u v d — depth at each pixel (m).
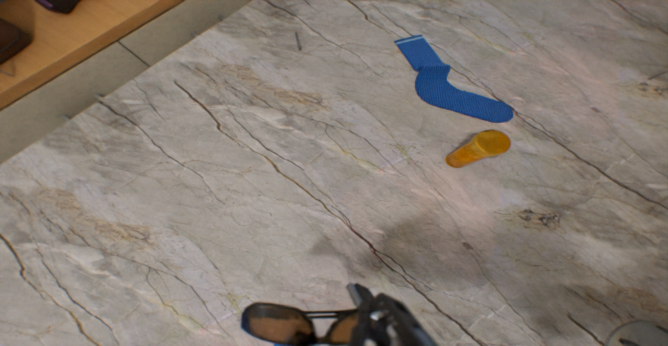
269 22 0.531
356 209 0.436
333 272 0.410
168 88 0.489
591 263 0.419
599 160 0.464
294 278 0.407
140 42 0.539
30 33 0.478
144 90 0.488
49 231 0.420
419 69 0.490
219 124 0.472
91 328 0.385
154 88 0.489
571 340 0.390
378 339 0.174
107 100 0.481
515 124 0.480
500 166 0.459
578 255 0.422
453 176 0.453
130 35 0.516
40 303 0.393
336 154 0.460
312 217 0.432
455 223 0.432
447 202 0.441
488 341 0.388
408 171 0.454
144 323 0.388
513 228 0.431
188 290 0.400
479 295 0.404
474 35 0.530
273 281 0.405
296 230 0.426
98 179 0.443
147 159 0.453
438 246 0.422
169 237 0.420
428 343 0.143
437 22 0.537
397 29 0.531
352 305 0.398
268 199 0.438
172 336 0.384
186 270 0.408
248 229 0.425
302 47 0.517
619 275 0.415
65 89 0.512
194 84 0.492
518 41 0.528
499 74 0.507
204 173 0.448
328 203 0.438
